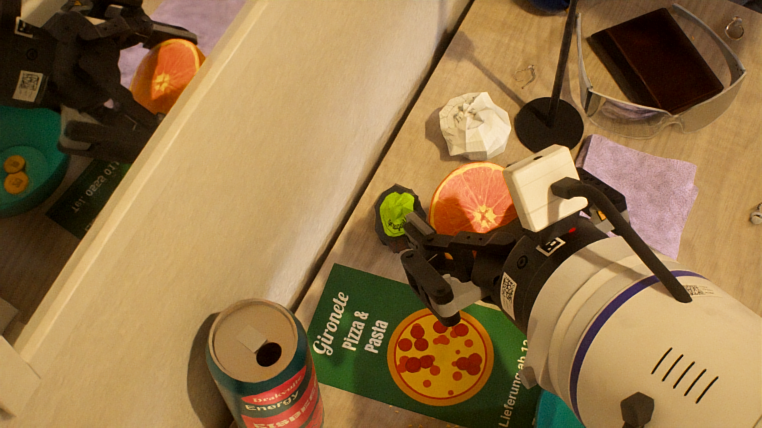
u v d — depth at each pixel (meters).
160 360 0.652
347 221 0.930
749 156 0.904
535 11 0.985
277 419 0.699
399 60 0.883
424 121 0.930
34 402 0.514
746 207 0.880
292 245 0.811
